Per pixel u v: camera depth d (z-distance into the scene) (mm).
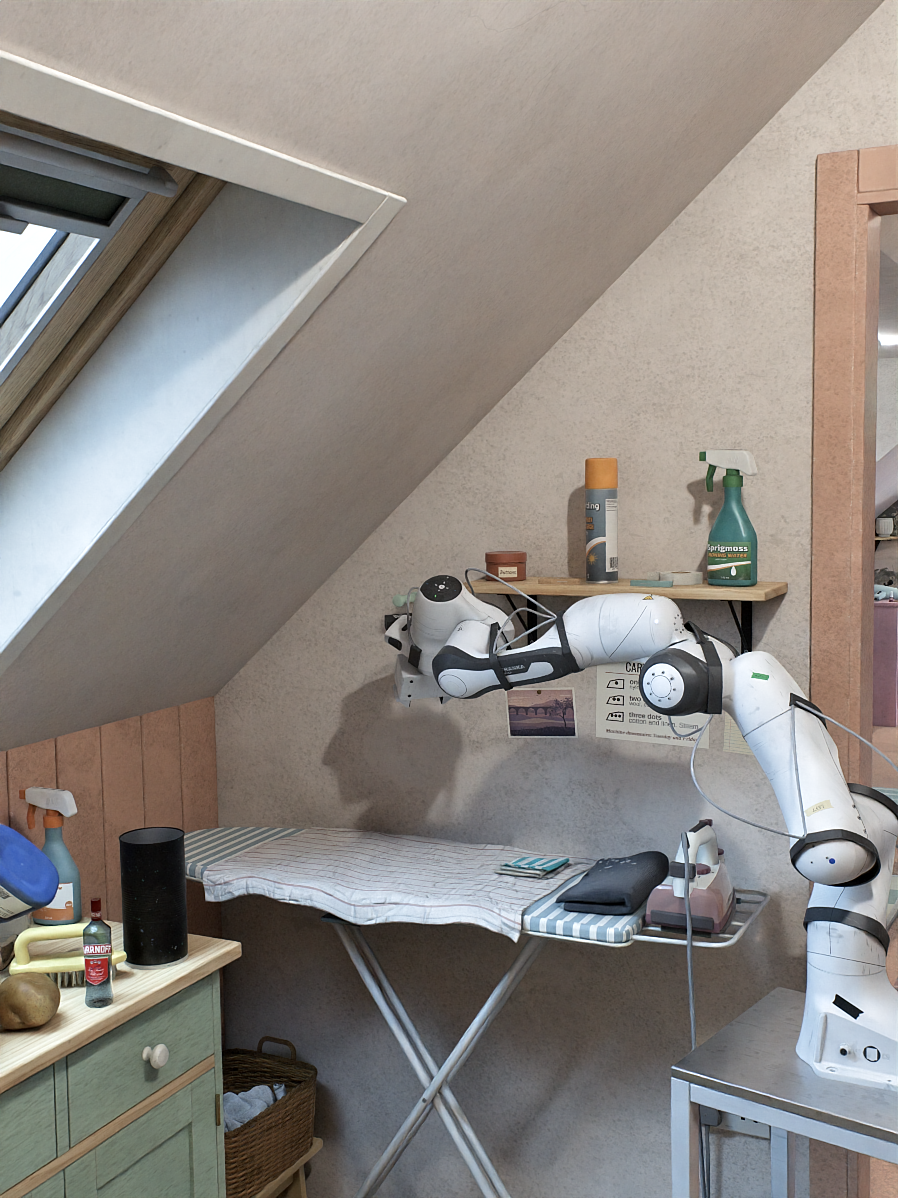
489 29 1553
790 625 2401
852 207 2276
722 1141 2550
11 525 2011
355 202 1648
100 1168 2001
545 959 2677
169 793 2837
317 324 1862
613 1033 2627
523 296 2258
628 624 2121
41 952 2215
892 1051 1940
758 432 2394
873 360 2364
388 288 1913
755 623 2428
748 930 2489
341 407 2143
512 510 2616
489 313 2223
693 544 2465
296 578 2681
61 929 2061
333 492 2426
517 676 2213
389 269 1868
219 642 2695
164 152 1340
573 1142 2688
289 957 2949
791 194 2332
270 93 1388
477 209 1894
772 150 2339
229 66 1314
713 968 2525
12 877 2041
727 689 2040
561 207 2070
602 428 2520
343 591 2802
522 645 2634
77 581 2013
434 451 2598
